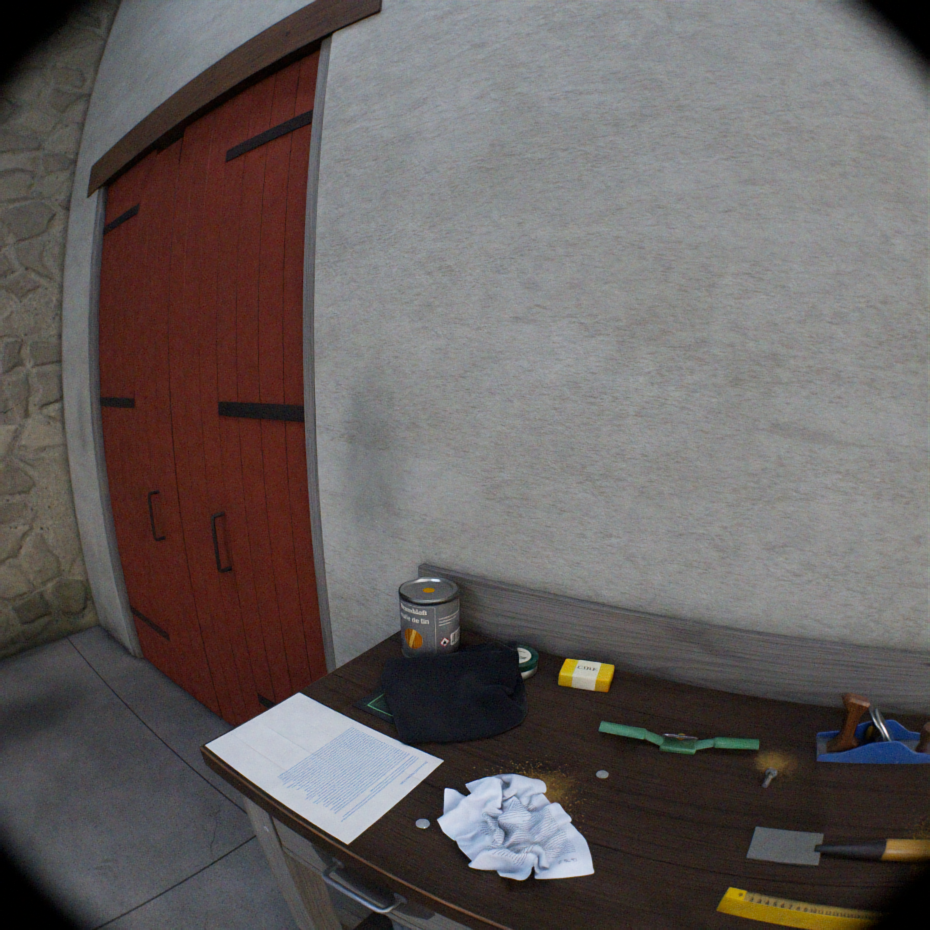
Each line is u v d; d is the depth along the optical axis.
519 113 0.872
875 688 0.692
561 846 0.543
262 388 1.406
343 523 1.271
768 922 0.364
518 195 0.910
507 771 0.696
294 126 1.203
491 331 0.989
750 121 0.671
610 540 0.941
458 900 0.465
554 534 0.996
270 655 1.629
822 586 0.753
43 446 2.246
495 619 1.071
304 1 1.079
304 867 0.754
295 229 1.255
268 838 0.717
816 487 0.740
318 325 1.209
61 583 2.374
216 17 1.292
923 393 0.618
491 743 0.760
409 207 1.030
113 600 2.327
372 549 1.237
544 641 1.022
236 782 0.646
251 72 1.210
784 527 0.778
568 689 0.900
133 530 2.062
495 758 0.725
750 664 0.816
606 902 0.449
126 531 2.114
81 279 2.019
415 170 1.007
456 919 0.460
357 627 1.316
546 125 0.852
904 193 0.562
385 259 1.082
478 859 0.506
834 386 0.700
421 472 1.126
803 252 0.684
